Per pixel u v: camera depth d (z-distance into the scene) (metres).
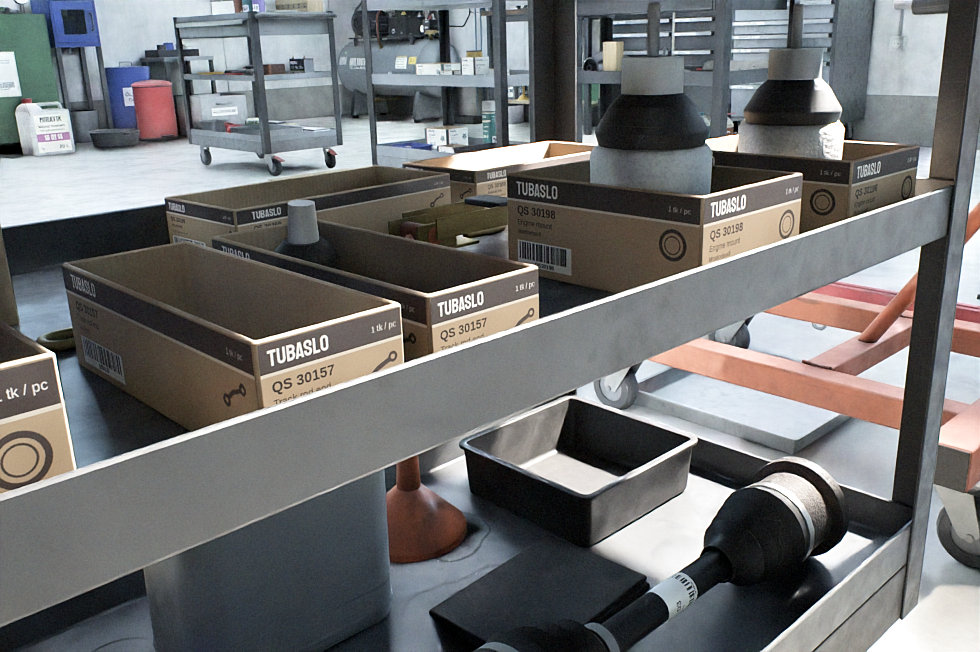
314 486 0.372
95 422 0.442
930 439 0.870
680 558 0.913
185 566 0.688
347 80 8.613
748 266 0.576
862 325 1.779
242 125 5.794
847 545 0.928
